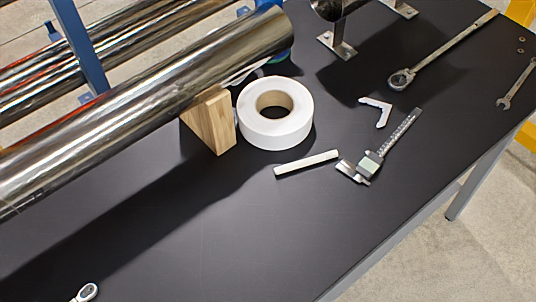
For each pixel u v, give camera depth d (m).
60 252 0.860
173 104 0.806
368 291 1.603
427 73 1.077
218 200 0.910
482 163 1.429
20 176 0.708
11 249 0.866
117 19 1.637
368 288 1.609
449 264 1.647
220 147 0.951
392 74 1.078
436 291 1.596
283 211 0.893
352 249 0.847
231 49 0.840
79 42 1.359
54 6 1.248
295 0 1.231
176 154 0.973
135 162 0.965
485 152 0.956
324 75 1.082
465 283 1.609
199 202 0.909
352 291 1.605
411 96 1.040
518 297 1.577
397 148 0.965
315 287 0.811
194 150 0.977
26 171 0.711
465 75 1.070
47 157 0.723
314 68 1.095
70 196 0.925
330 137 0.985
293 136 0.945
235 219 0.887
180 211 0.900
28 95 1.467
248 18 0.871
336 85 1.065
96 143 0.753
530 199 1.778
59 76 1.502
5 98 1.447
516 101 1.024
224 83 0.856
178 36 2.328
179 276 0.829
